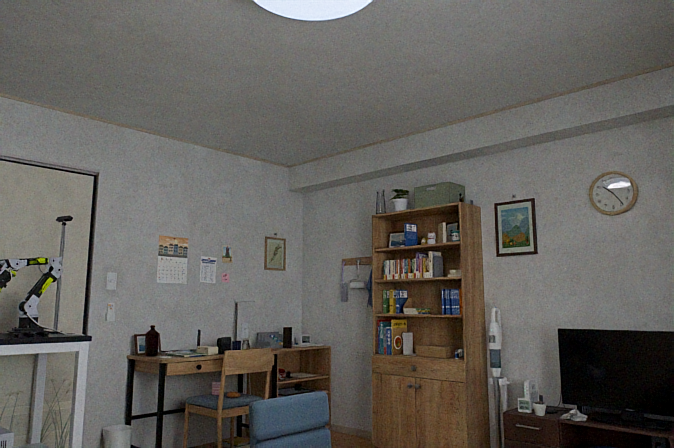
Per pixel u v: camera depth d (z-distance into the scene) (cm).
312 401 259.2
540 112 345.2
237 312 444.2
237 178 467.6
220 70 306.2
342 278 467.7
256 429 235.6
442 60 293.6
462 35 266.5
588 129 334.4
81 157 371.5
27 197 346.1
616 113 313.0
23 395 332.2
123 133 395.7
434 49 281.1
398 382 384.8
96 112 372.4
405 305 403.9
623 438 307.8
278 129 408.1
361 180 469.9
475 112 372.1
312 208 512.4
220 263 445.4
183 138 430.0
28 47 278.9
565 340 314.4
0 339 264.6
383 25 257.1
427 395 367.0
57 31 262.7
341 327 469.1
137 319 388.2
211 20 252.7
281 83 324.0
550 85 326.5
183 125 399.1
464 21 253.4
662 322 302.0
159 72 308.8
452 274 373.8
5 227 335.0
